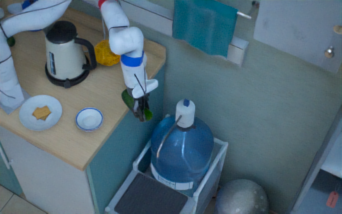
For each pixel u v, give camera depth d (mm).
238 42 1772
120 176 2185
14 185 2461
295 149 2087
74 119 1862
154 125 2326
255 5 1616
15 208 2605
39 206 2553
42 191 2329
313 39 1515
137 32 1513
